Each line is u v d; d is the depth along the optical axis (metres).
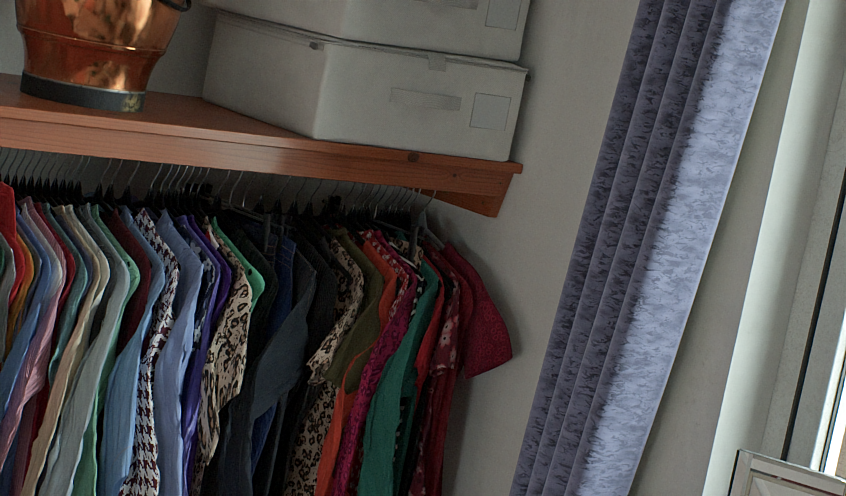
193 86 3.977
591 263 3.423
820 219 3.406
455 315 3.752
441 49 3.686
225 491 3.552
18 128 3.257
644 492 3.541
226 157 3.491
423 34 3.646
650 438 3.537
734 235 3.407
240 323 3.489
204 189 3.835
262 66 3.728
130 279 3.376
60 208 3.450
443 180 3.771
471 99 3.732
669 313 3.377
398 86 3.642
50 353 3.361
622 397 3.396
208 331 3.506
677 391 3.492
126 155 3.380
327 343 3.601
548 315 3.769
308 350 3.646
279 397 3.610
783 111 3.336
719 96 3.264
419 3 3.622
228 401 3.626
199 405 3.504
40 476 3.403
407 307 3.731
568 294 3.464
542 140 3.812
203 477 3.676
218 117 3.656
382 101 3.631
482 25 3.730
